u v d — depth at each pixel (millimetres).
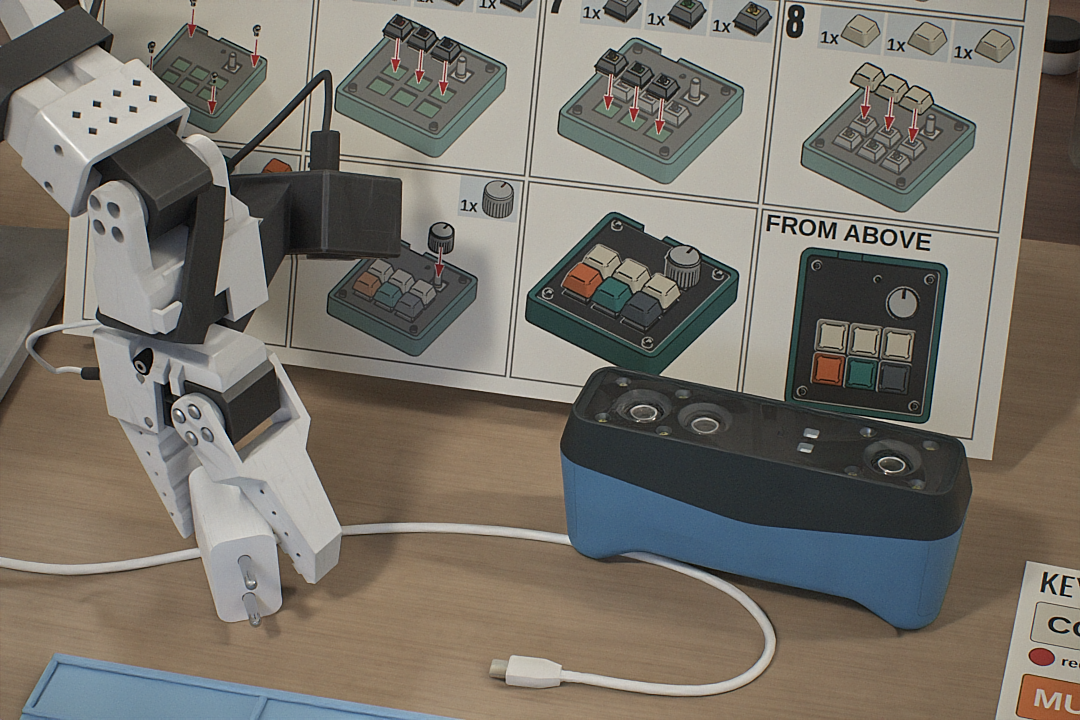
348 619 826
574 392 916
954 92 863
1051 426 924
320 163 848
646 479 816
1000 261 869
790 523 801
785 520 802
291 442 811
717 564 826
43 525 873
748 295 894
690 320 901
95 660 800
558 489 891
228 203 787
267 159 931
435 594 838
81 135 750
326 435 923
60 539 866
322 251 821
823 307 888
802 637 815
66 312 962
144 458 841
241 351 793
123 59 939
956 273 874
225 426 793
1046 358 966
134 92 771
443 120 911
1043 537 862
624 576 845
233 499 820
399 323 929
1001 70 858
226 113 932
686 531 822
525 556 856
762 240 889
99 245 764
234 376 789
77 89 762
